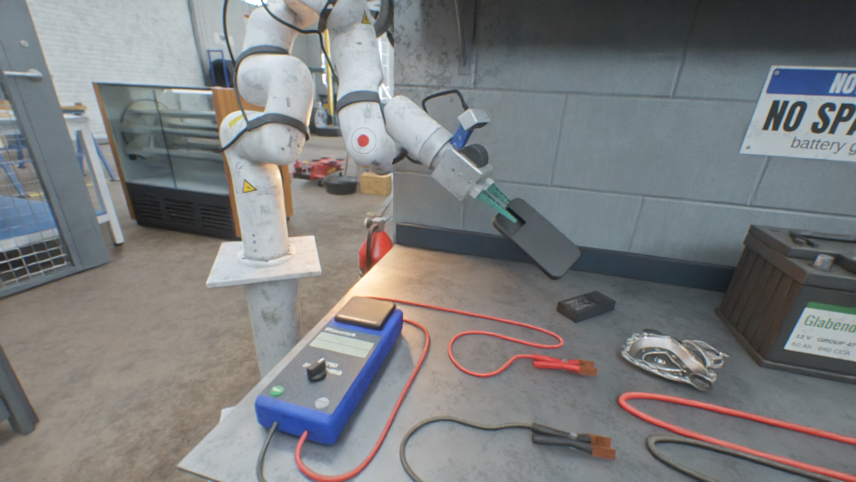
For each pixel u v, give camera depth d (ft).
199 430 3.739
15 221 6.762
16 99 5.488
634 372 1.842
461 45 2.466
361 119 1.990
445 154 2.066
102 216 7.404
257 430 1.428
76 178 6.331
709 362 1.823
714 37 2.251
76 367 4.473
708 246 2.693
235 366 4.618
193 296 6.093
